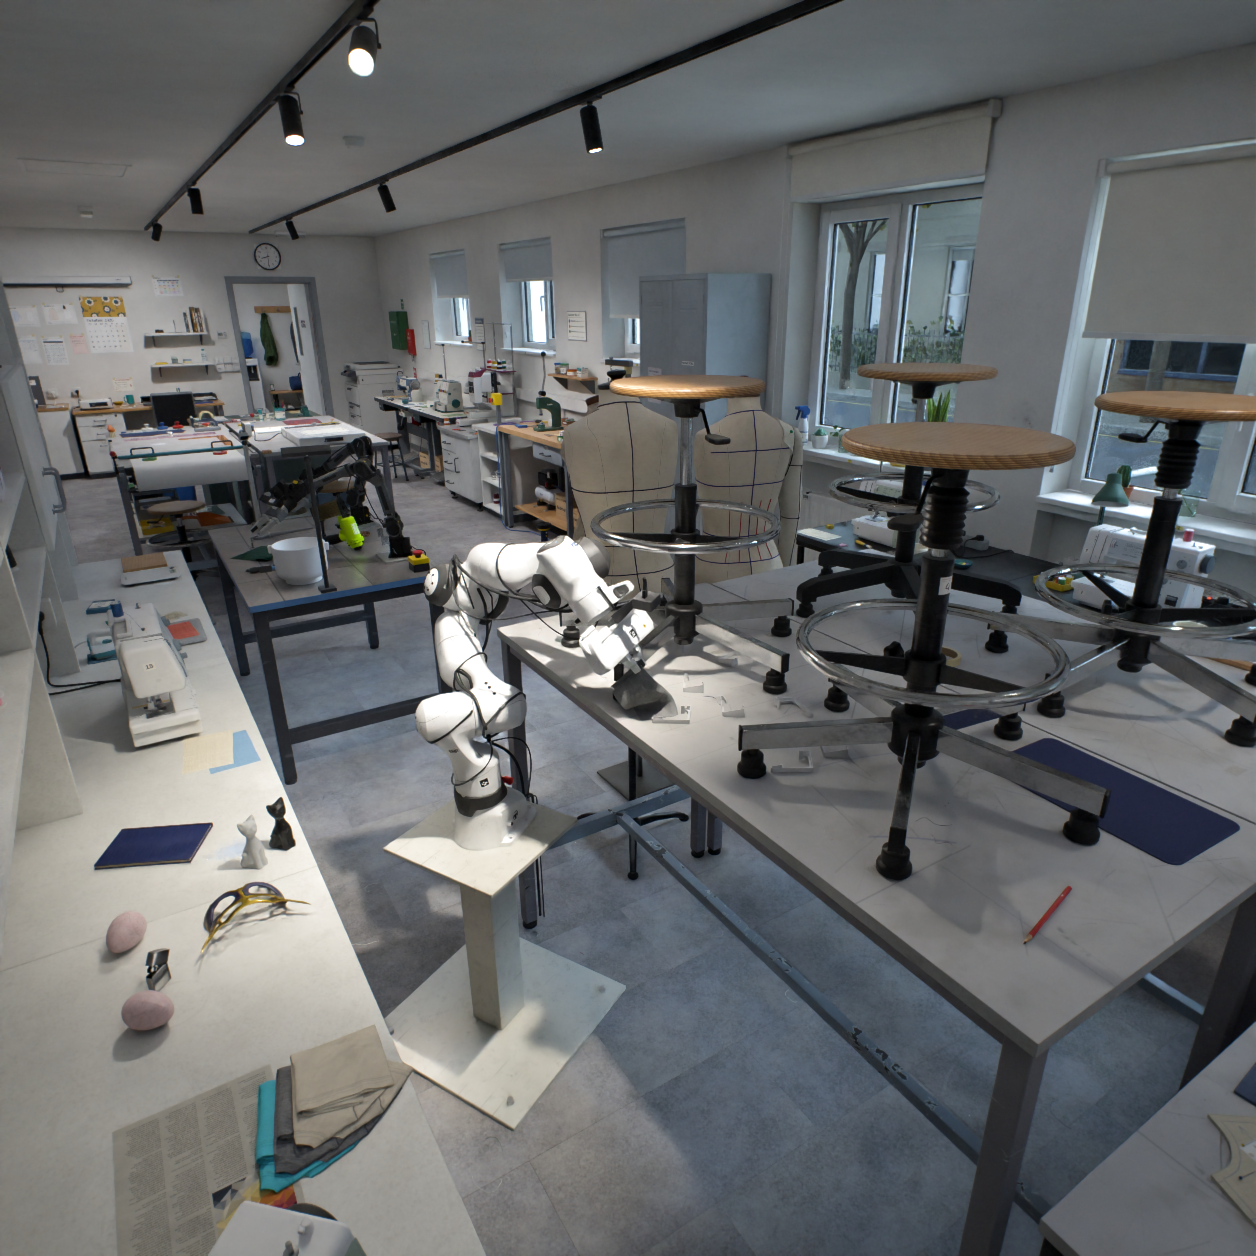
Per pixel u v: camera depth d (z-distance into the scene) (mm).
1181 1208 1059
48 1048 1302
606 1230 1749
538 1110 2009
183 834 1804
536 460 7208
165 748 2175
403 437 10110
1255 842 1339
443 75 2999
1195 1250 1012
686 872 2360
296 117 3057
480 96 3315
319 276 10383
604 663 1639
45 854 1761
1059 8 2359
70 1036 1323
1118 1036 2194
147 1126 1177
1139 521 3275
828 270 4636
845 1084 2068
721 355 4724
